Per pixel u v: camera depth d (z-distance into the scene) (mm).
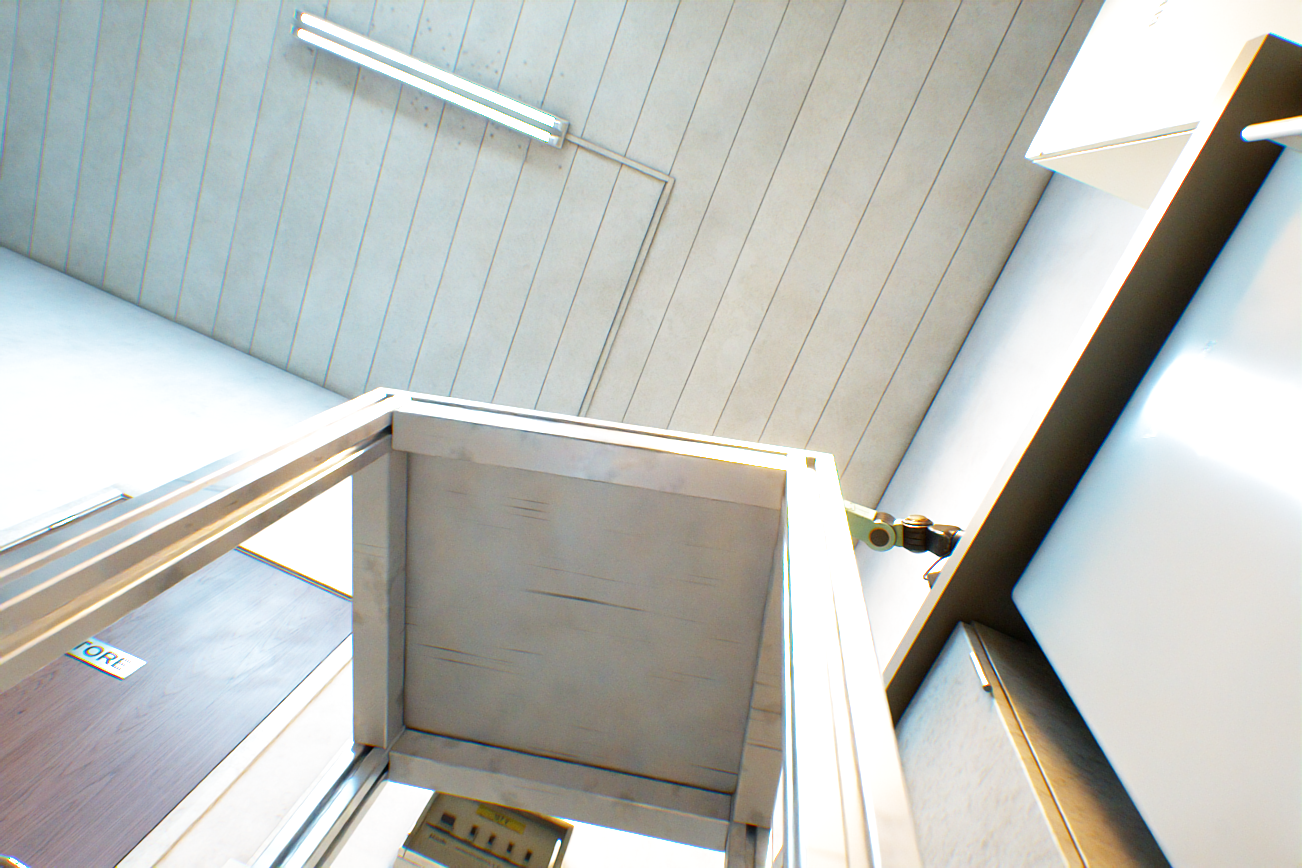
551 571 709
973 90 2902
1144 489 594
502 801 739
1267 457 484
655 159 3148
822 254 3141
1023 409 2305
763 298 3225
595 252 3285
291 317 3587
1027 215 2984
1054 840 503
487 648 742
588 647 724
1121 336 691
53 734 1632
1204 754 437
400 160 3314
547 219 3281
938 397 3172
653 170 3149
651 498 675
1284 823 375
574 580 708
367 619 709
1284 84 623
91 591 377
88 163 3545
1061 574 657
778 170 3084
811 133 3029
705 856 1989
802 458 635
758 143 3070
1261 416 504
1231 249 613
